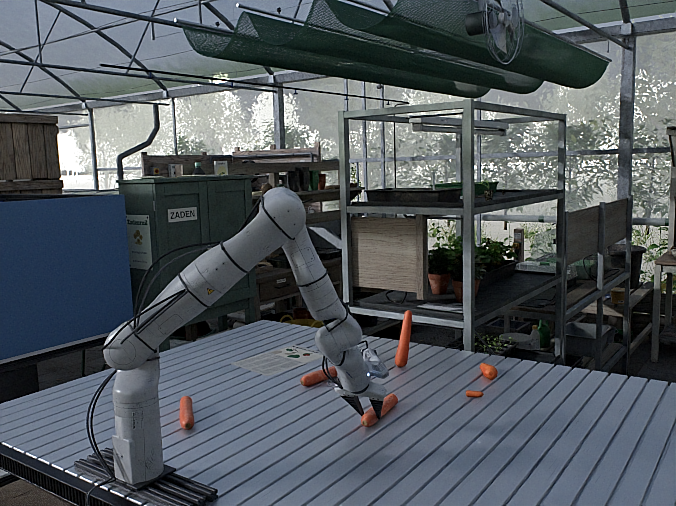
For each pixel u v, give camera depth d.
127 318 3.327
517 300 2.684
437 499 1.265
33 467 1.461
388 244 2.518
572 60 4.408
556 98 15.079
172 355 2.304
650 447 1.463
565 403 1.742
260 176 6.555
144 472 1.318
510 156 6.127
